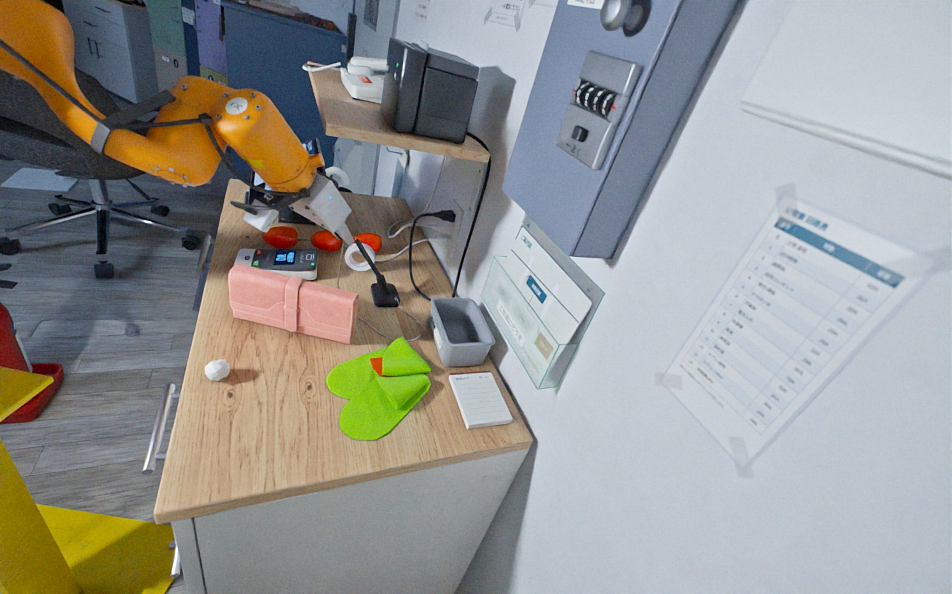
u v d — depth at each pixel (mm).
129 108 456
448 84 676
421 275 968
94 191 1989
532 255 665
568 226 488
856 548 300
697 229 415
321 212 646
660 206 455
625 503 498
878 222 290
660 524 452
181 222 2460
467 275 914
